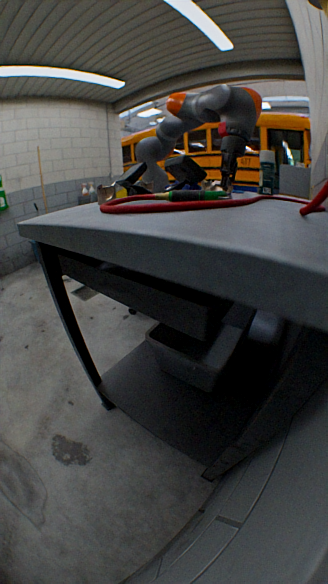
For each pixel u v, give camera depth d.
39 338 1.306
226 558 0.062
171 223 0.178
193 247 0.133
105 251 0.201
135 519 0.390
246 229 0.153
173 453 0.654
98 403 0.880
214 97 0.375
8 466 0.483
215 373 0.574
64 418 0.785
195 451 0.501
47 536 0.242
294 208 0.356
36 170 2.343
